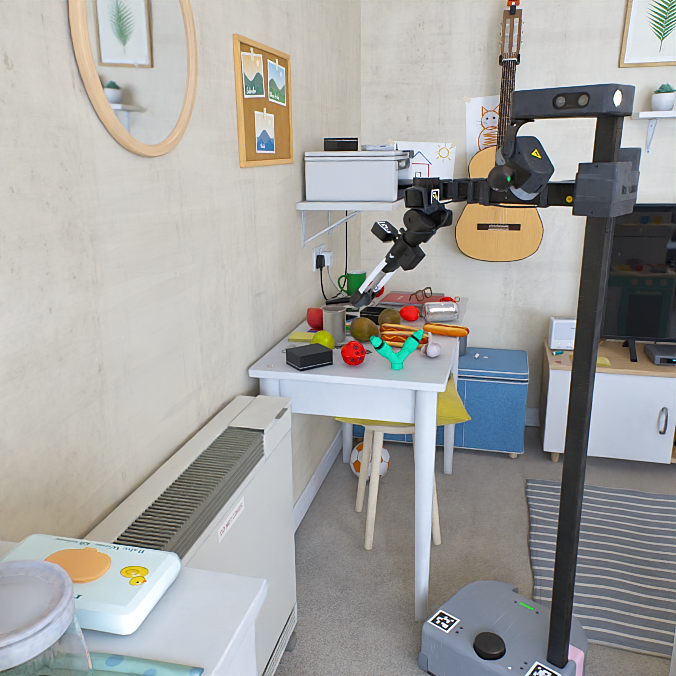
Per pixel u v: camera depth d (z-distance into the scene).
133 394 1.251
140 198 1.236
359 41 2.883
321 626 1.881
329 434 2.772
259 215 1.834
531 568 2.128
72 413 1.076
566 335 2.800
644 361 2.674
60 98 1.006
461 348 2.928
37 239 0.973
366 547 2.224
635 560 2.158
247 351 1.805
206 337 1.547
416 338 1.754
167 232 1.340
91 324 1.110
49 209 0.994
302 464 2.400
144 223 1.254
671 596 1.991
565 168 2.842
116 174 1.157
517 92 1.215
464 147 2.918
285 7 1.946
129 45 1.142
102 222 1.124
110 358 1.170
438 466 2.798
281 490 1.637
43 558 0.720
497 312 3.083
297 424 2.309
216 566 1.270
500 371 2.755
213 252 1.557
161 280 1.328
